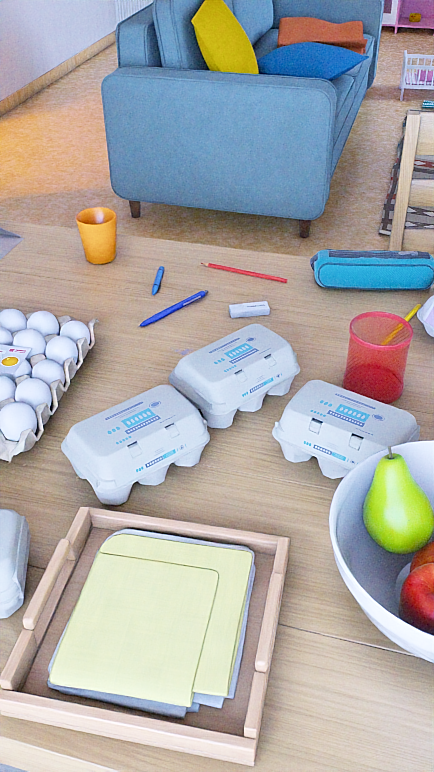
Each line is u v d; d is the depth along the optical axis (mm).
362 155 3681
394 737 634
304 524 824
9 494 864
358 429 841
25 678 670
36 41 4464
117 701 648
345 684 673
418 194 1550
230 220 3116
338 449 843
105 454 812
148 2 6038
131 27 2775
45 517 836
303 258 1307
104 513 803
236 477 883
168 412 868
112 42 5473
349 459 838
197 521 829
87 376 1042
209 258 1310
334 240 2964
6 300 1205
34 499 858
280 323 1144
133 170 2946
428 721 645
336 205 3223
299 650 701
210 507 845
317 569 775
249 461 904
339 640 709
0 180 3477
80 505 850
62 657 665
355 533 749
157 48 2872
